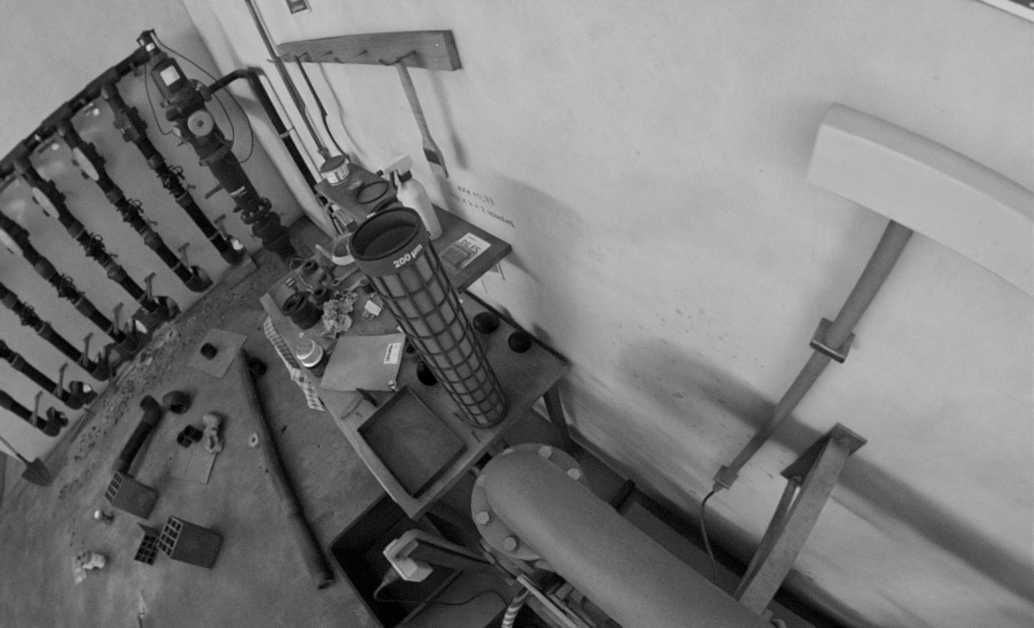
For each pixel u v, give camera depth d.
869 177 0.264
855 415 0.505
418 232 0.613
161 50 1.898
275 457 1.940
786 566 0.464
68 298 2.033
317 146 1.521
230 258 3.010
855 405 0.494
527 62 0.528
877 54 0.235
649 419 1.068
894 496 0.524
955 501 0.415
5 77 1.191
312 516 1.777
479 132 0.732
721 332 0.628
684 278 0.611
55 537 1.732
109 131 1.989
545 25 0.460
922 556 0.536
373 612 1.284
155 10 1.820
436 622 1.411
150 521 1.814
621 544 0.447
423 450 1.066
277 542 1.700
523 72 0.547
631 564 0.427
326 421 2.126
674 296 0.658
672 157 0.476
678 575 0.415
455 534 1.650
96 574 1.563
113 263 2.253
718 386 0.731
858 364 0.451
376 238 0.686
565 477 0.532
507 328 1.286
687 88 0.395
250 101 2.190
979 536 0.396
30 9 1.120
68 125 1.608
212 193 2.575
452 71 0.625
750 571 0.548
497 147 0.727
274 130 2.170
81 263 2.178
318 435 2.075
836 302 0.427
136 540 1.589
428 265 0.661
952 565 0.476
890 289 0.358
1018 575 0.343
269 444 1.991
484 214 0.950
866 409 0.481
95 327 2.431
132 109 1.915
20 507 1.915
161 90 1.501
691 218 0.521
